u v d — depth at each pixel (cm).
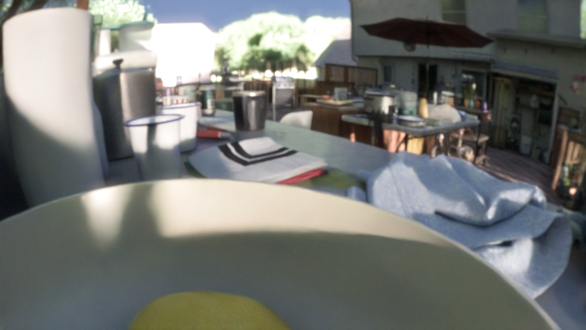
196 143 59.2
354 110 240.0
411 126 180.7
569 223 13.9
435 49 810.2
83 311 10.2
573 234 14.4
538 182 264.5
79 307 10.2
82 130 21.3
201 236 14.5
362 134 254.6
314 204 12.8
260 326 8.3
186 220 14.3
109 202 12.8
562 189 206.0
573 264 14.0
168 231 14.2
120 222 13.1
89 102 22.3
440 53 798.4
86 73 20.9
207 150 42.4
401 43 922.3
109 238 12.8
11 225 8.2
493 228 21.3
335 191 34.1
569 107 299.2
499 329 5.3
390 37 625.4
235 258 14.4
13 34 12.9
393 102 208.5
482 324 6.0
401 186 28.9
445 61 826.5
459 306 7.2
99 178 24.8
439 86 876.5
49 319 8.5
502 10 545.8
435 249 8.7
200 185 14.2
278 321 9.2
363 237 11.4
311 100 1011.0
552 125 346.3
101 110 42.9
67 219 11.1
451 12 705.8
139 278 13.2
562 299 11.1
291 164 38.9
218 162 39.9
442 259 8.4
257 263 14.1
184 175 39.4
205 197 14.3
